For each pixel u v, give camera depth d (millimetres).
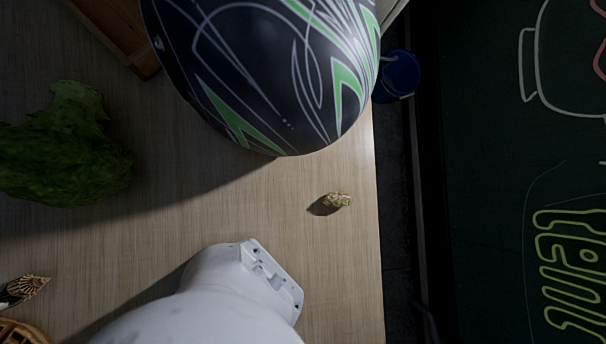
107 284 361
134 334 69
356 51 213
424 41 1207
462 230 1014
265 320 87
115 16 370
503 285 863
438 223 1159
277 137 246
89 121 314
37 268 345
